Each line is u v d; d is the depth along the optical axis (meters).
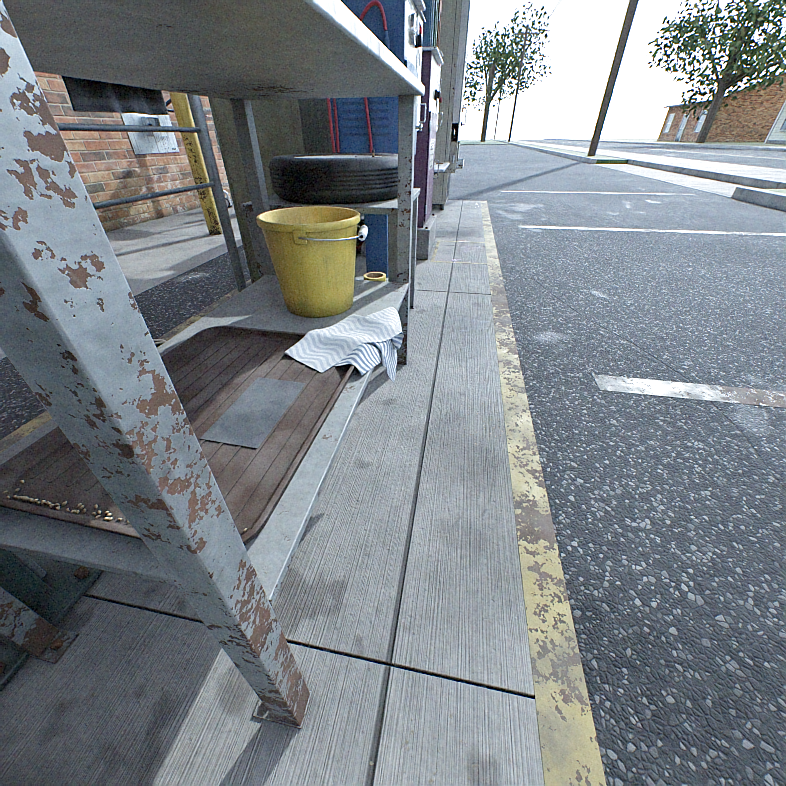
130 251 2.714
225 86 0.715
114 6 0.276
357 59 0.473
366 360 0.725
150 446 0.193
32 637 0.575
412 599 0.659
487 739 0.506
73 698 0.546
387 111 1.418
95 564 0.398
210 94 0.847
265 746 0.502
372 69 0.545
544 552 0.732
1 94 0.117
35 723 0.523
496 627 0.621
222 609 0.292
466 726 0.517
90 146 3.060
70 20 0.309
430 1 2.458
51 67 0.512
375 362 0.752
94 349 0.156
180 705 0.538
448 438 1.010
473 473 0.905
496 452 0.964
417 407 1.126
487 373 1.284
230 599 0.290
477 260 2.446
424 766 0.485
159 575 0.386
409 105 0.890
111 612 0.644
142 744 0.504
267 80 0.643
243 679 0.564
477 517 0.800
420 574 0.697
